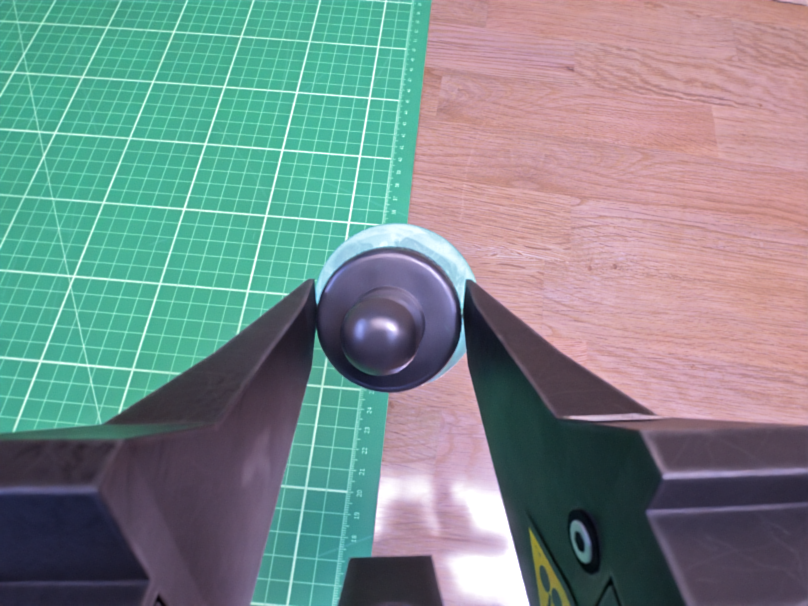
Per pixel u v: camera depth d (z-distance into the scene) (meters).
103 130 0.320
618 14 0.385
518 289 0.287
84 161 0.310
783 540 0.051
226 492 0.076
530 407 0.085
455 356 0.146
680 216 0.311
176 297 0.275
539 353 0.093
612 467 0.060
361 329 0.096
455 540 0.234
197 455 0.066
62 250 0.285
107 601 0.054
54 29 0.356
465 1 0.385
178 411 0.074
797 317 0.285
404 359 0.099
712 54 0.371
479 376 0.113
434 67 0.355
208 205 0.300
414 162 0.321
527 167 0.322
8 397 0.250
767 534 0.051
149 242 0.289
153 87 0.336
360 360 0.098
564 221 0.306
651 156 0.329
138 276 0.280
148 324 0.269
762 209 0.315
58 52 0.347
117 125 0.322
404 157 0.319
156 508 0.057
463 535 0.235
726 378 0.269
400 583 0.051
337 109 0.333
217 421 0.072
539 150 0.328
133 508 0.052
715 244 0.303
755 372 0.271
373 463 0.244
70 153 0.312
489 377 0.106
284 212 0.300
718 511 0.053
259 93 0.337
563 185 0.317
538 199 0.312
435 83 0.349
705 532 0.051
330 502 0.236
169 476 0.060
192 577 0.068
